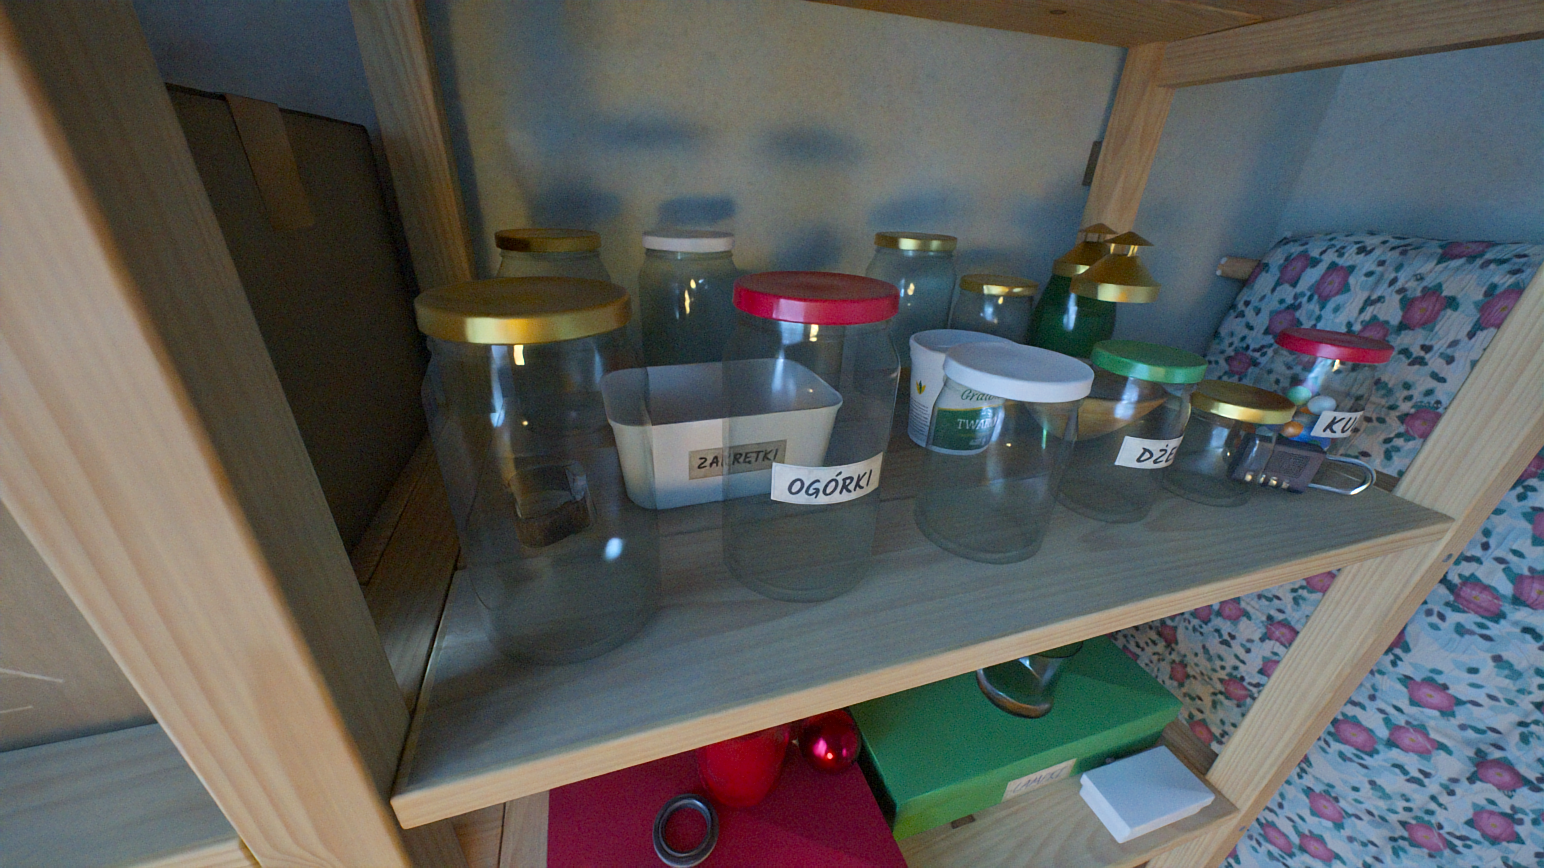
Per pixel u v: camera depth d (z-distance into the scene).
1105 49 0.612
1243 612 0.766
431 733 0.222
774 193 0.567
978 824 0.549
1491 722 0.561
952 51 0.561
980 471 0.444
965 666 0.279
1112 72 0.627
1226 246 0.804
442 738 0.220
